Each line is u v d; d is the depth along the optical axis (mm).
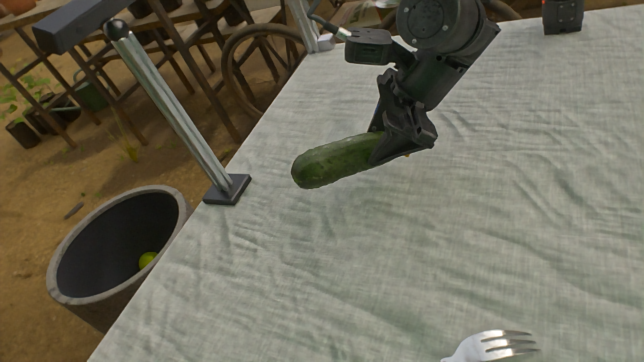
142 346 503
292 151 700
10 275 2042
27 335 1693
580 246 420
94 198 2322
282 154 702
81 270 1208
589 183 471
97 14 460
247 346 458
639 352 337
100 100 3235
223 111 2133
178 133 590
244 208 632
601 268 397
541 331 374
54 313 1739
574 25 688
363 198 568
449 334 399
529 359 360
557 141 532
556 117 563
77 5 447
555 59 656
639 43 620
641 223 417
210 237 608
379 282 465
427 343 399
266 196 636
